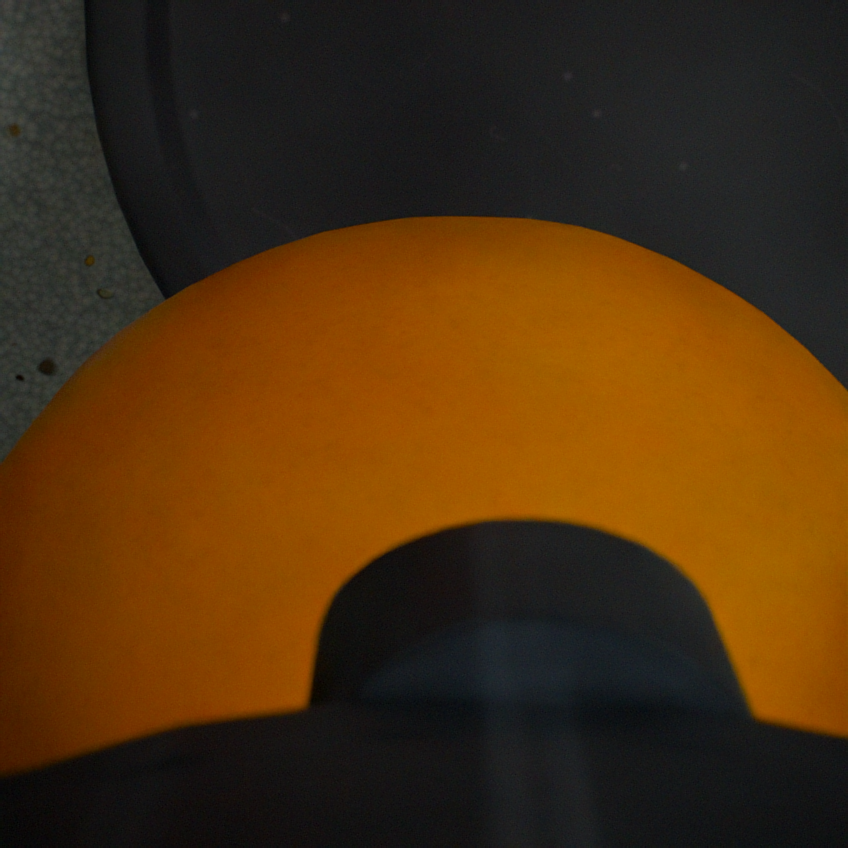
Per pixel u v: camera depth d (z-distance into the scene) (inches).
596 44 7.27
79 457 5.13
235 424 4.88
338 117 7.33
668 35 7.28
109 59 7.11
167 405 5.05
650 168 7.50
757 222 7.63
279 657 4.56
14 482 5.33
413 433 4.75
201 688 4.60
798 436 5.08
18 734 4.87
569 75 7.32
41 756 4.81
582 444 4.77
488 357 4.91
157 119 7.23
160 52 7.15
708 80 7.36
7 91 12.90
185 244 7.44
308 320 5.09
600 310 5.10
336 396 4.85
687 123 7.43
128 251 13.45
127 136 7.24
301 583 4.61
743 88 7.39
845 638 4.85
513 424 4.77
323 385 4.89
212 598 4.65
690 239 7.65
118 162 7.28
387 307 5.06
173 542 4.76
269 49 7.20
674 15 7.24
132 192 7.34
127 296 13.60
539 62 7.29
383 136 7.38
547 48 7.27
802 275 7.75
